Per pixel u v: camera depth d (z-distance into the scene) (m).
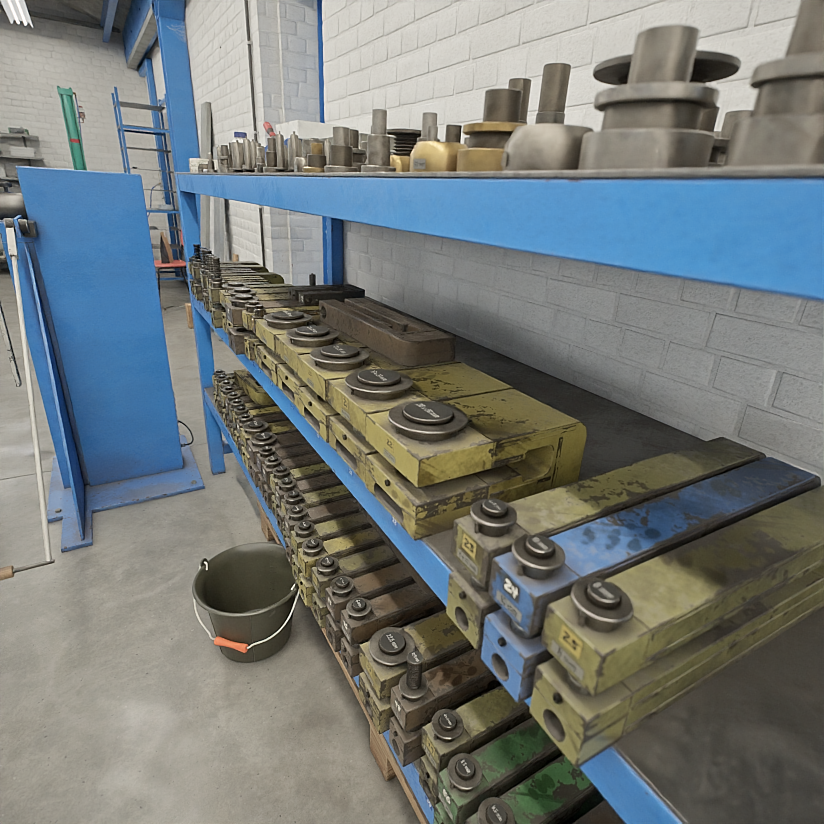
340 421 0.915
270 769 1.285
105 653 1.573
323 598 1.107
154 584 1.844
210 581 1.600
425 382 0.921
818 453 0.897
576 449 0.813
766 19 0.871
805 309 0.881
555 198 0.414
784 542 0.530
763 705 0.500
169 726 1.374
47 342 1.987
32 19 6.754
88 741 1.332
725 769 0.442
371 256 2.242
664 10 1.010
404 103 1.834
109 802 1.208
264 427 1.681
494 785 0.719
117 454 2.369
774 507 0.591
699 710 0.490
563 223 0.410
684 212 0.326
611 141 0.390
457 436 0.721
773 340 0.929
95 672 1.513
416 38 1.712
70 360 2.146
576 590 0.420
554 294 1.357
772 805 0.418
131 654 1.573
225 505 2.310
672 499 0.595
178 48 4.676
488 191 0.481
